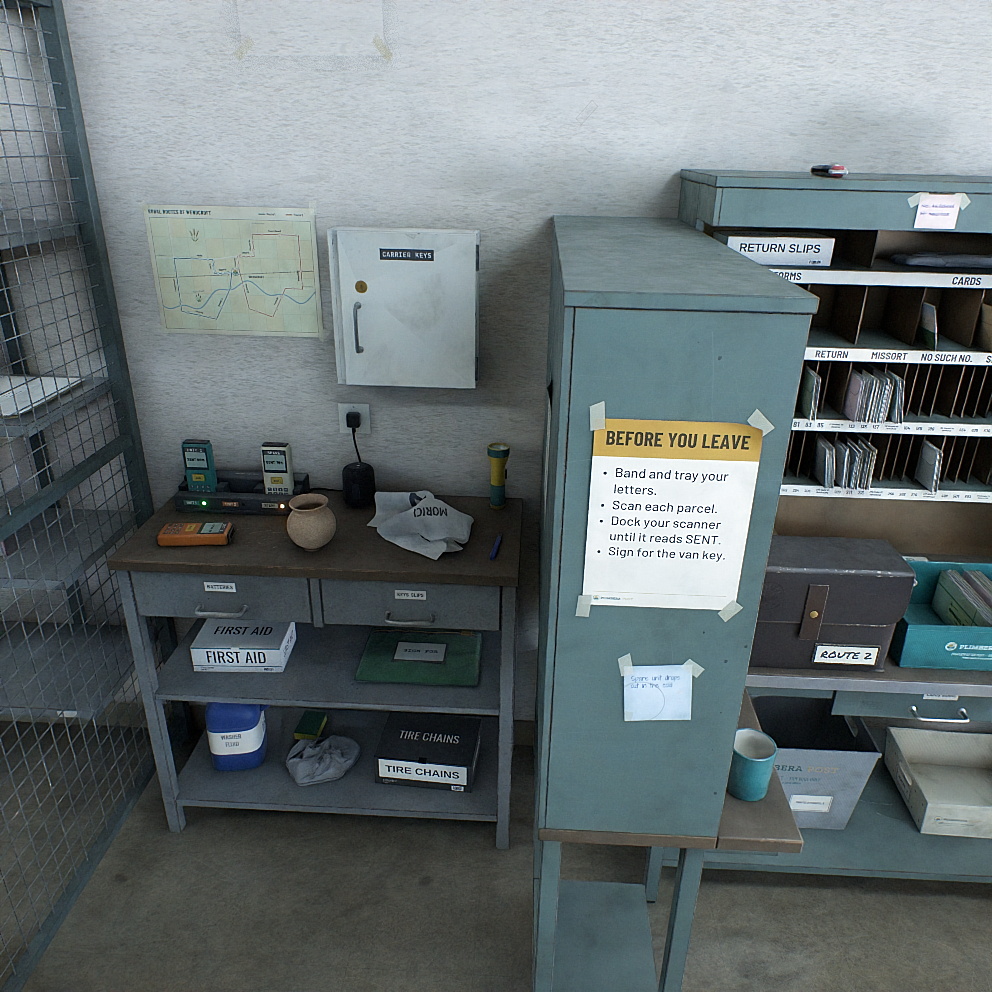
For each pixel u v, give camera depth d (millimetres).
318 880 2107
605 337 964
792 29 1737
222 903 2038
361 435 2177
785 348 960
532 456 2180
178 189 1932
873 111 1795
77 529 2164
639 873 2148
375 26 1770
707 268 1129
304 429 2177
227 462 2228
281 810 2192
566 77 1795
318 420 2164
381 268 1893
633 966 1737
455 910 2033
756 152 1841
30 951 1803
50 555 2028
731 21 1736
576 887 1919
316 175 1905
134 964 1883
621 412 1002
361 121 1851
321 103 1839
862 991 1860
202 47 1803
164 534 1907
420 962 1903
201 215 1952
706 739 1212
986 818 2044
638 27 1748
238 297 2031
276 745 2394
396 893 2076
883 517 2184
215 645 2107
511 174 1884
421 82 1812
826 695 1765
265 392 2138
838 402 1893
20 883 2080
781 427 1001
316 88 1827
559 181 1886
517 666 2473
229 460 2226
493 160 1873
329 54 1797
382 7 1754
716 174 1543
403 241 1865
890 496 1920
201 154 1897
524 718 2556
